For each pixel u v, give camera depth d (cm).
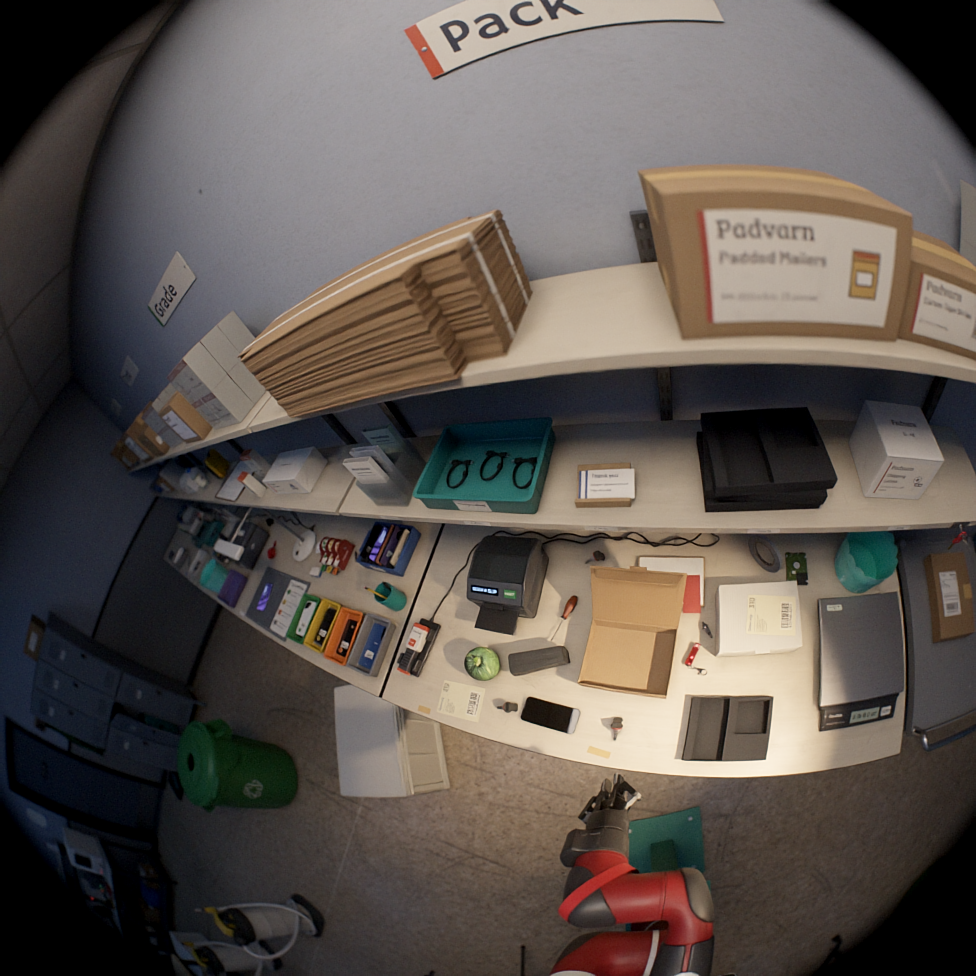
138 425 120.8
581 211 42.7
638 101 25.6
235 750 140.3
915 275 12.9
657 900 20.2
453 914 92.2
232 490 133.5
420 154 39.3
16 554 99.9
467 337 39.3
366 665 109.8
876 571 61.7
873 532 62.9
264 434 127.8
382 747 133.4
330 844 132.7
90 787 93.2
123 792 130.1
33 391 88.6
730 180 19.3
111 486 204.1
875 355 20.2
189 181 40.5
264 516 198.5
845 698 47.5
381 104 31.7
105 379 135.0
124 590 207.5
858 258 15.8
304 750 182.0
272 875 115.1
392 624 115.3
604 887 24.9
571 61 22.8
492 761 149.7
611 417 76.1
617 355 33.3
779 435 49.5
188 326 82.7
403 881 111.0
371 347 39.8
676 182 21.6
